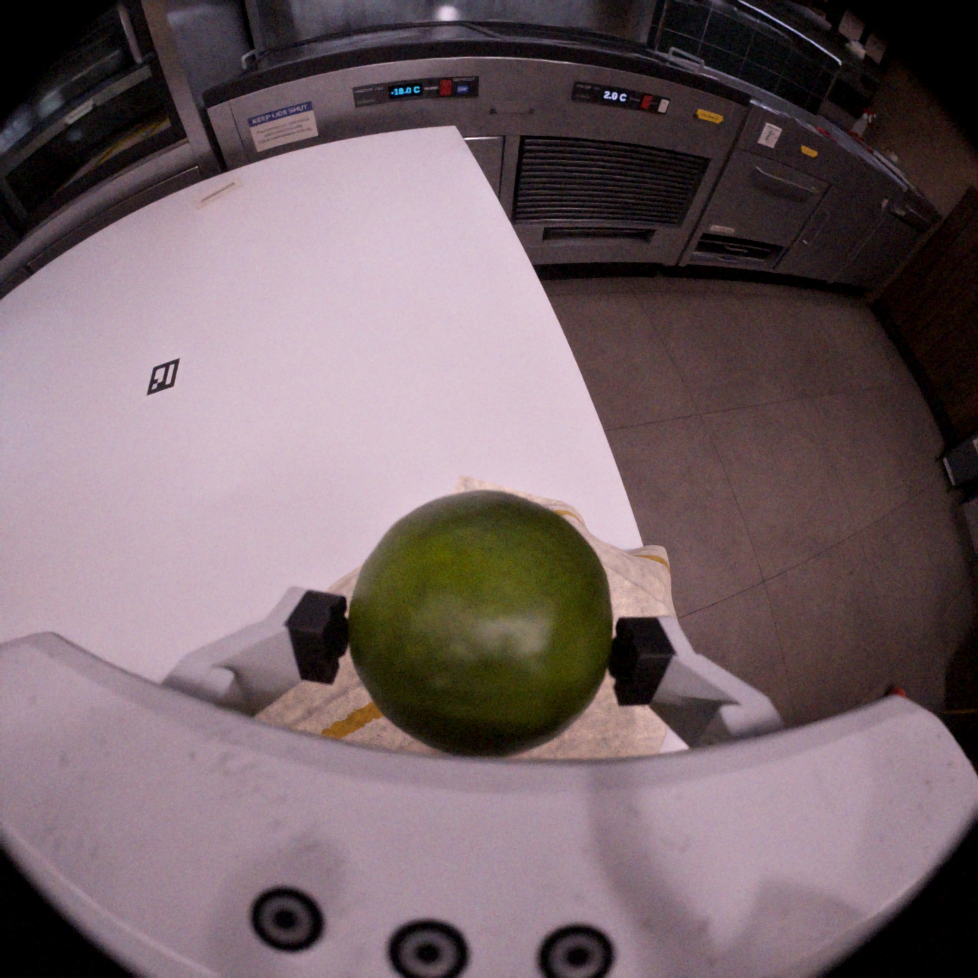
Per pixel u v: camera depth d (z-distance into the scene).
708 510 1.115
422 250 0.476
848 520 1.120
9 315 0.478
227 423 0.373
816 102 1.047
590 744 0.211
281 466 0.357
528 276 0.462
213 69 0.508
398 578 0.079
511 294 0.448
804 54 0.779
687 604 1.009
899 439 1.290
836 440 1.249
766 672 0.930
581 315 1.376
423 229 0.495
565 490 0.359
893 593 1.011
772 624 0.985
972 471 1.044
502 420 0.383
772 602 1.010
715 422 1.234
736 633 0.977
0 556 0.290
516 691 0.068
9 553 0.294
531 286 0.455
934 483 1.214
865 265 1.357
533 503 0.099
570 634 0.072
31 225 0.495
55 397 0.385
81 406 0.379
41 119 0.415
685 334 1.379
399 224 0.500
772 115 0.685
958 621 0.942
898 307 1.457
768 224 1.147
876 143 1.039
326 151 0.617
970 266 0.820
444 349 0.412
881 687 0.876
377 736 0.207
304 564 0.325
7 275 0.532
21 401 0.383
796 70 0.895
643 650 0.080
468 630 0.070
